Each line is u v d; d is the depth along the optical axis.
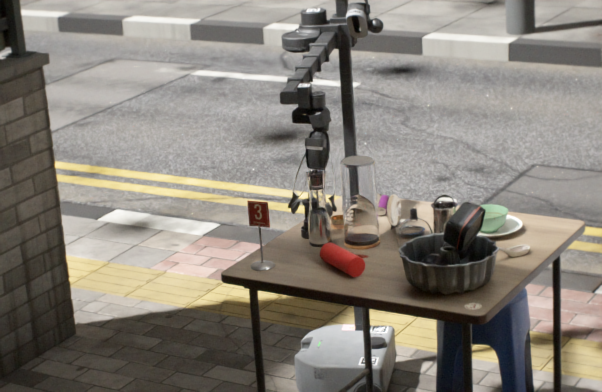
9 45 5.330
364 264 3.992
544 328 5.414
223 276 4.084
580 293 5.705
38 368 5.389
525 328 4.571
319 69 4.452
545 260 4.024
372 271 4.030
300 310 5.743
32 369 5.385
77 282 6.179
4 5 5.282
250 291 4.113
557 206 6.654
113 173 7.606
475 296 3.814
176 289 6.039
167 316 5.770
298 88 4.065
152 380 5.229
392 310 3.825
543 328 5.415
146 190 7.298
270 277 4.040
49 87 9.473
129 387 5.186
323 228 4.216
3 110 5.172
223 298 5.913
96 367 5.364
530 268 3.970
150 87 9.282
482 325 4.503
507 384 4.557
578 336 5.330
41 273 5.452
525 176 7.092
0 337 5.294
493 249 3.891
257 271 4.089
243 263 4.155
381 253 4.155
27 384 5.264
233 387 5.128
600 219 6.455
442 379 4.627
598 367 5.081
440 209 4.170
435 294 3.846
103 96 9.148
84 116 8.722
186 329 5.643
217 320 5.700
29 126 5.299
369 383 4.796
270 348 5.417
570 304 5.607
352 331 5.116
